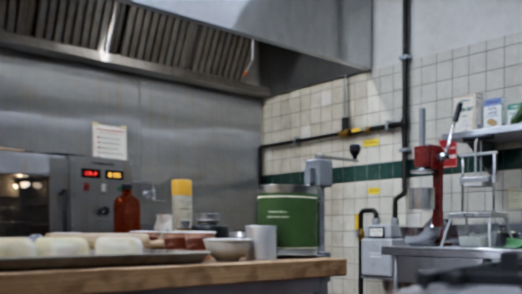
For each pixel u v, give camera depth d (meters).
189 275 1.208
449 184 3.406
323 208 1.627
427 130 3.506
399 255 2.730
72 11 3.403
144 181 3.851
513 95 3.110
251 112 4.547
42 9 3.303
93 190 2.975
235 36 4.122
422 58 3.518
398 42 3.642
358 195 3.913
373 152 3.810
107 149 3.775
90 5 3.446
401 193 3.565
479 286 0.818
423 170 2.747
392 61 3.680
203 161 4.265
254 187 4.586
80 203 2.932
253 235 1.399
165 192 4.064
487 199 3.234
